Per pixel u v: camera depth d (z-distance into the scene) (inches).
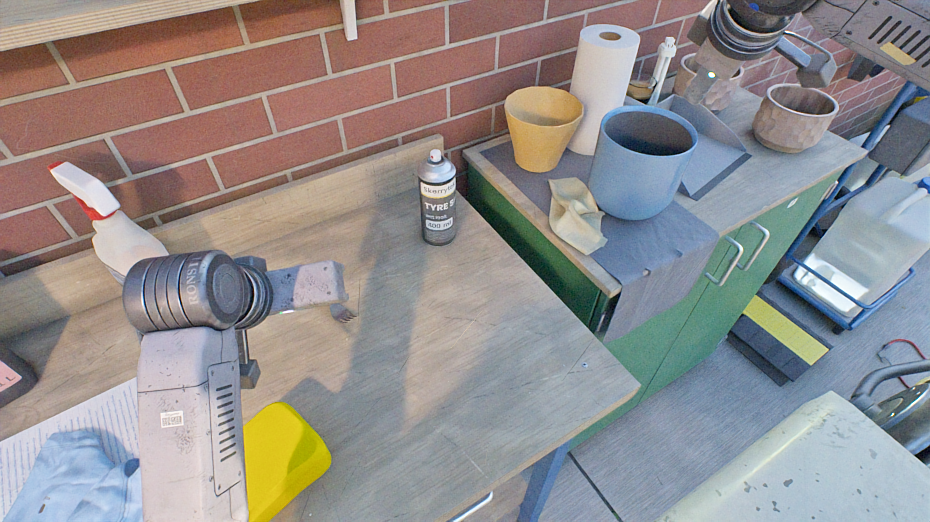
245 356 19.53
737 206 36.43
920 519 4.45
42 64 23.39
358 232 36.57
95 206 24.18
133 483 21.68
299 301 19.68
